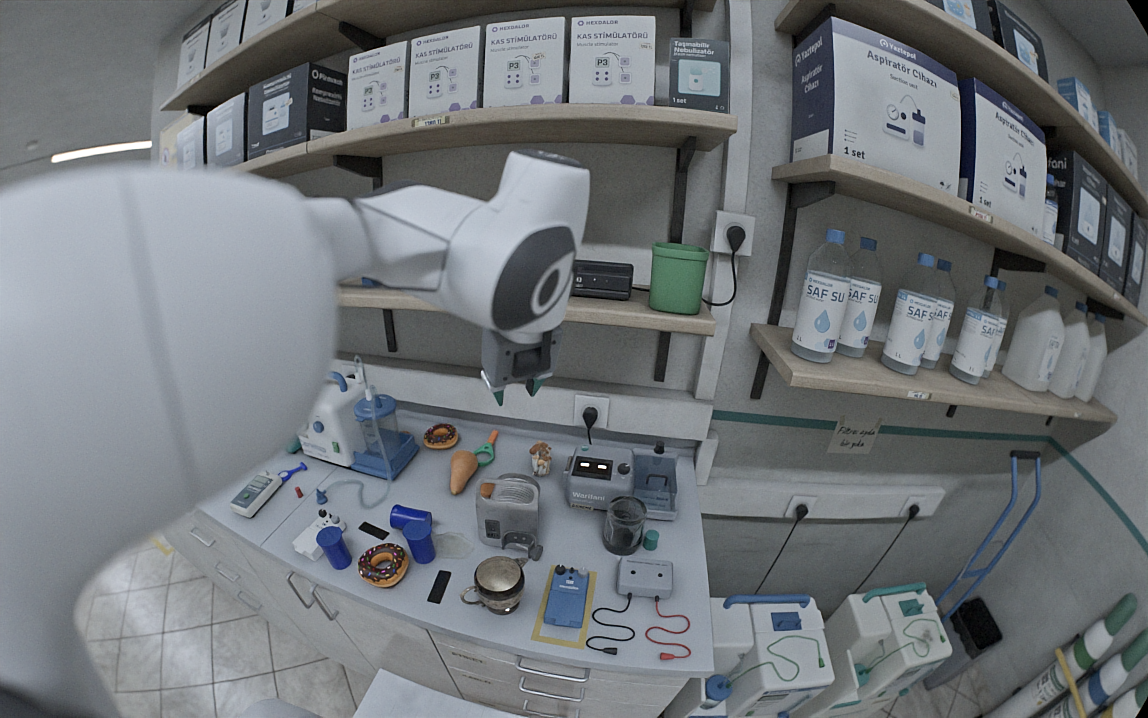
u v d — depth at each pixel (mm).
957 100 341
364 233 245
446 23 677
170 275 53
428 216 264
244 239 72
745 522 1087
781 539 1093
